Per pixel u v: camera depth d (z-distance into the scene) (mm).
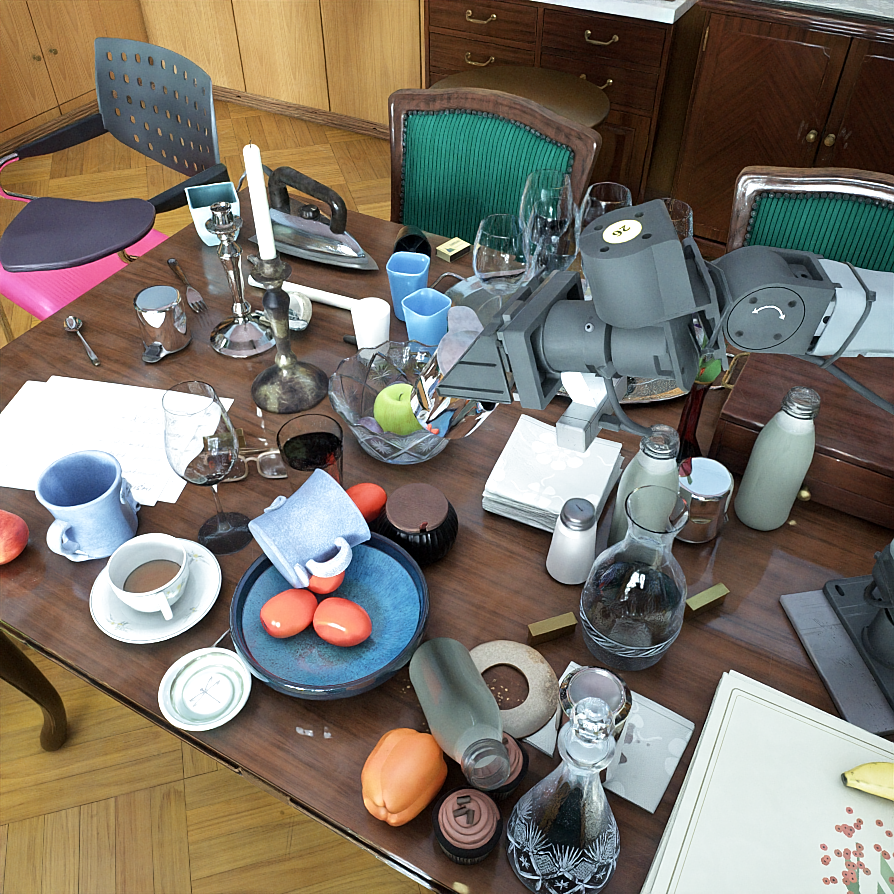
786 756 811
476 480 1128
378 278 1482
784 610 976
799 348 608
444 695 775
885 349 603
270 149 3610
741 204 1441
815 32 2157
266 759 848
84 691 1753
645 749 849
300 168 3479
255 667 858
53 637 951
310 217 1493
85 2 3655
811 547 1043
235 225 1218
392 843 788
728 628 958
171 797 1592
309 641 925
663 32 2472
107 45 2088
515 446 1095
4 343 2622
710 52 2314
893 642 878
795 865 738
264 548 942
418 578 942
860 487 1037
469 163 1638
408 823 801
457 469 1143
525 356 636
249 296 1443
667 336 591
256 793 1597
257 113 3886
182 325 1308
